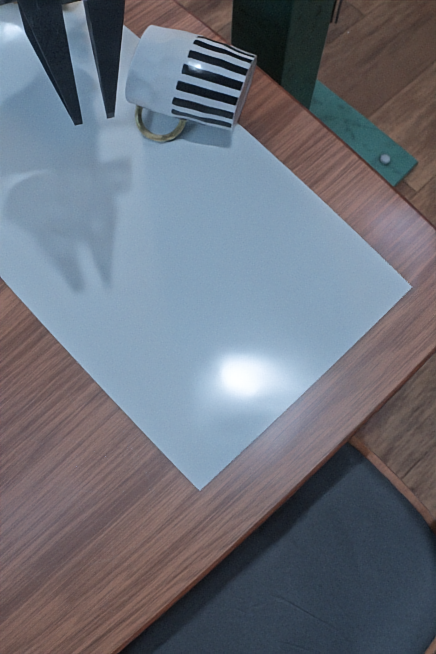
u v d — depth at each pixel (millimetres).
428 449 1429
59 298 720
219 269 727
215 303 719
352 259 730
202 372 705
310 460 689
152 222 737
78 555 669
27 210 739
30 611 657
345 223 738
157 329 714
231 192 744
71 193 743
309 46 1101
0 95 769
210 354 709
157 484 684
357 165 753
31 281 723
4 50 782
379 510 956
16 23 790
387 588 932
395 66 1613
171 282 724
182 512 678
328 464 969
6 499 679
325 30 1100
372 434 1435
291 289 723
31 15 431
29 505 678
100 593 661
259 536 947
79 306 718
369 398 702
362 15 1644
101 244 732
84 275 725
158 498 681
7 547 669
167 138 747
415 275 728
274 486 684
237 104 696
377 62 1614
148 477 685
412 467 1421
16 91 770
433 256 732
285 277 725
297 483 684
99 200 742
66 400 700
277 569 937
